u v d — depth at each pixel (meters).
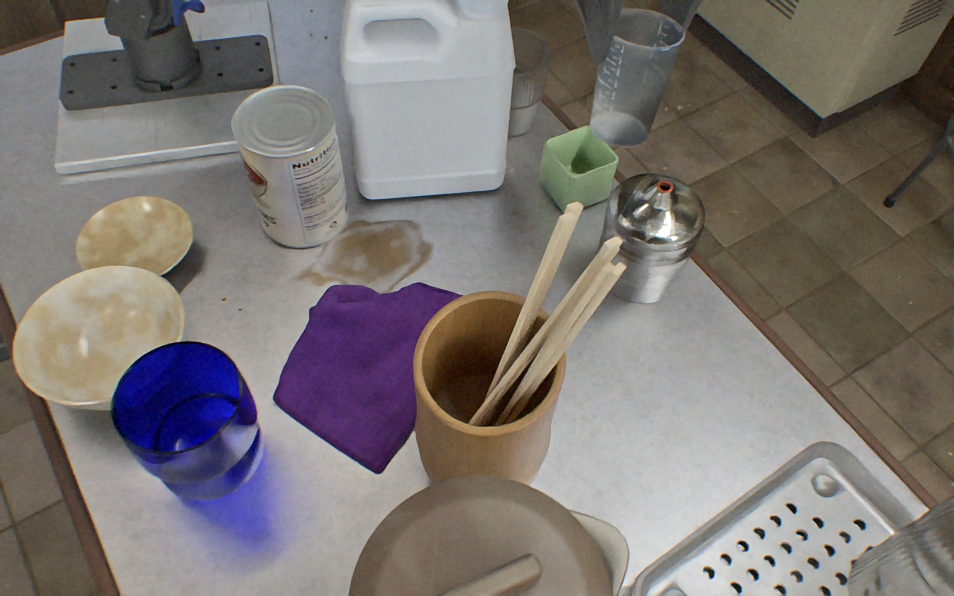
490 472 0.530
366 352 0.630
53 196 0.724
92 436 0.600
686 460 0.607
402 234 0.715
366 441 0.603
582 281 0.448
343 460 0.597
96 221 0.686
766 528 0.573
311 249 0.702
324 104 0.642
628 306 0.682
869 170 2.063
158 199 0.698
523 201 0.742
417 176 0.710
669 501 0.589
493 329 0.547
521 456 0.523
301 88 0.650
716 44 2.260
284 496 0.580
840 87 1.934
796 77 2.029
